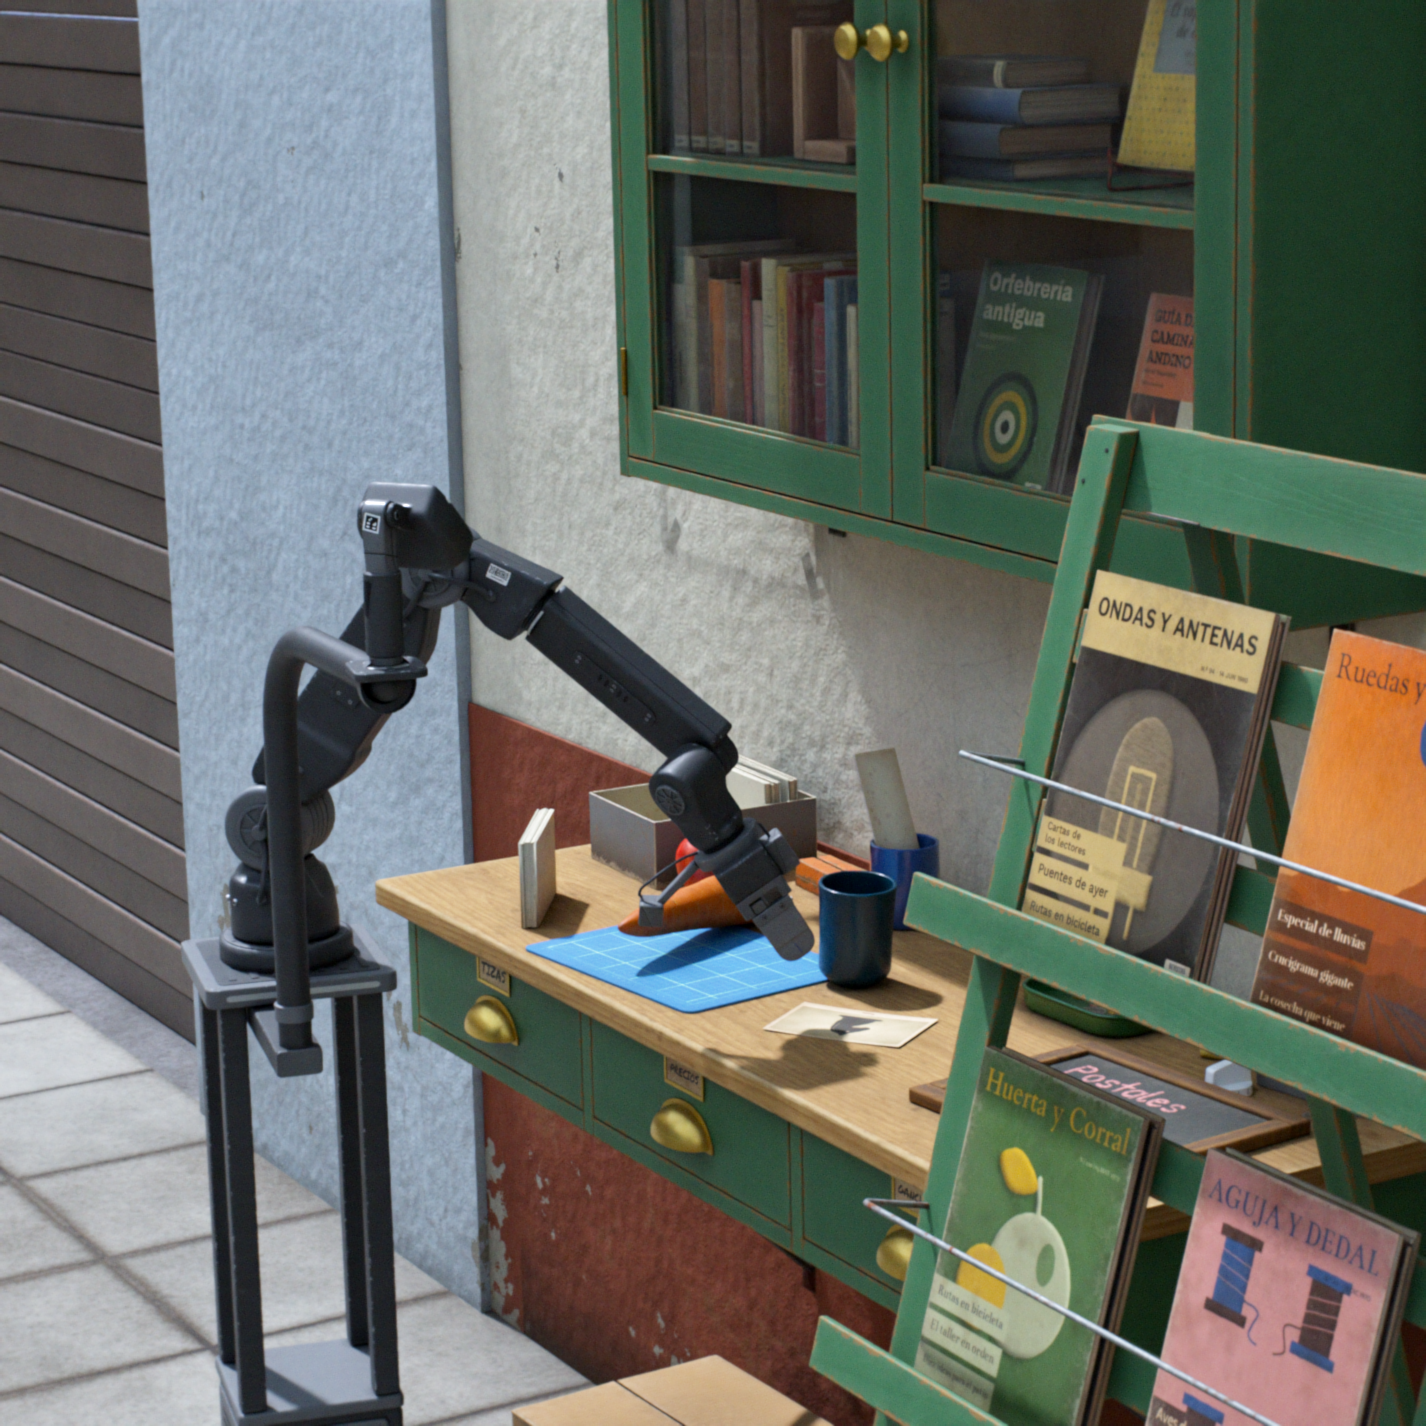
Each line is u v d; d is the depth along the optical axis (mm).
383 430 5012
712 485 3858
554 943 3810
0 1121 5962
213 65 5362
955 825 3921
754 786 4092
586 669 3480
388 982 3585
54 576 6646
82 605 6537
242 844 3583
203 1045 3703
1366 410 3119
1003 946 2621
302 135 5118
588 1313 4849
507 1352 4974
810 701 4152
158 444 6130
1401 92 3075
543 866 3913
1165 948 2535
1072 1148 2589
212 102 5383
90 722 6556
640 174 3905
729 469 3823
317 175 5091
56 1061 6265
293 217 5182
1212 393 3095
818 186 3599
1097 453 2709
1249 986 3506
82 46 6151
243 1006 3547
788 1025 3523
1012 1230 2634
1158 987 2468
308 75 5074
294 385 5257
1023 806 2731
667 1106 3573
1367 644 2403
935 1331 2695
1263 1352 2392
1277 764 2763
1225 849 2502
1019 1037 3477
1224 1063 3301
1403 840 2349
